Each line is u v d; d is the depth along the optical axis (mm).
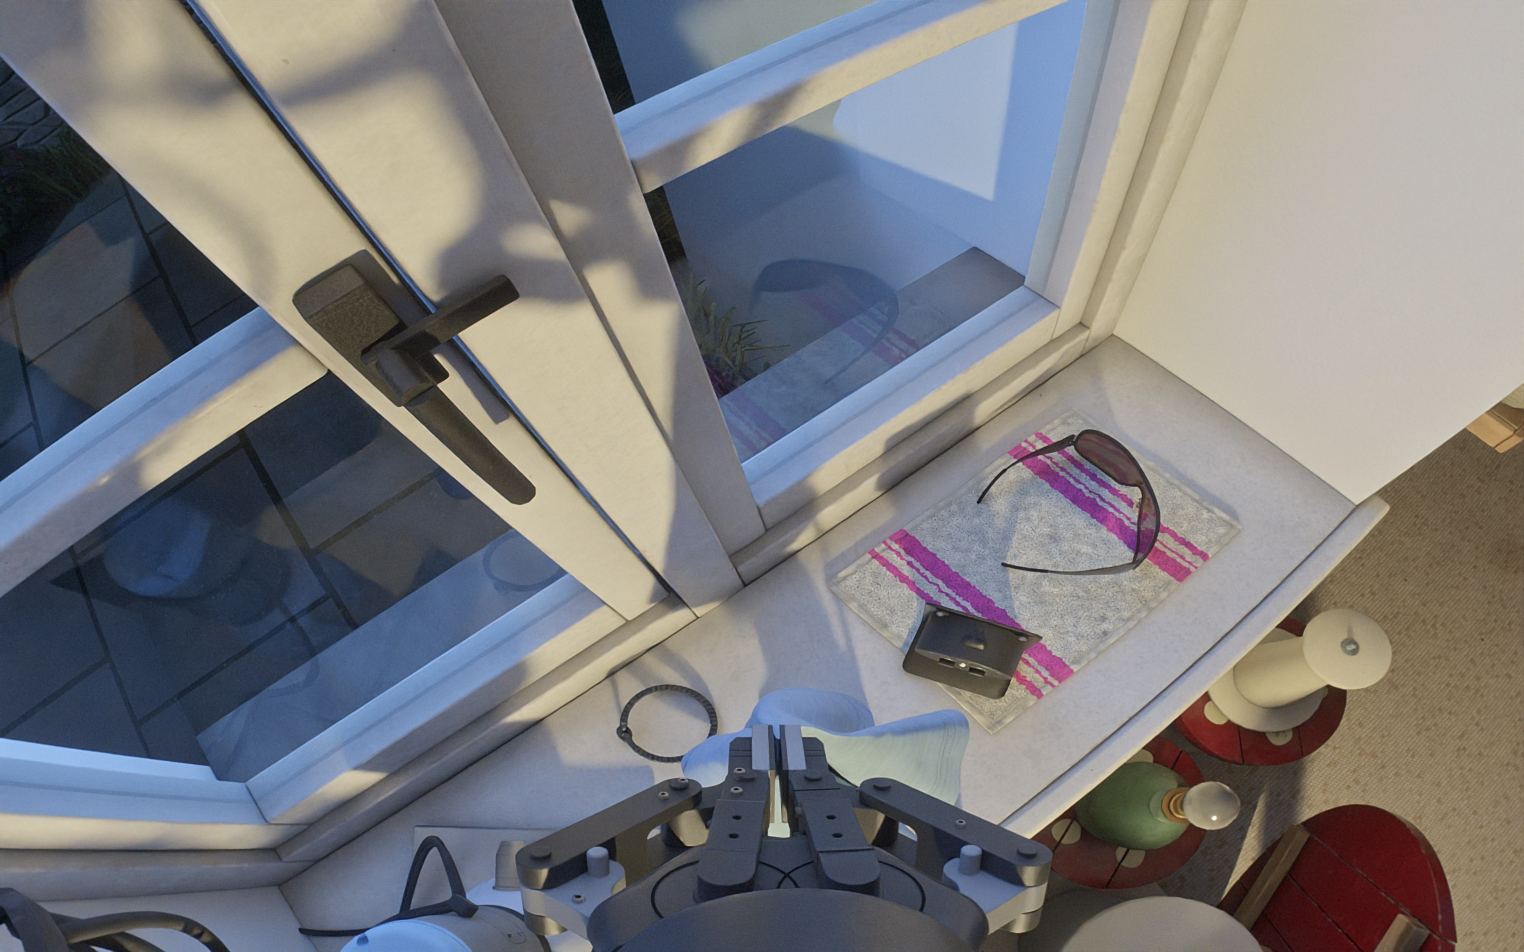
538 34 218
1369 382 562
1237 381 688
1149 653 626
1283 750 1048
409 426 321
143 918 152
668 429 447
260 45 162
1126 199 576
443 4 193
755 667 663
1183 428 723
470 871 585
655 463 440
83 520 251
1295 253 538
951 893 163
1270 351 629
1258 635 620
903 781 320
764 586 697
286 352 260
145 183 181
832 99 320
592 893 171
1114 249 629
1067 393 757
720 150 308
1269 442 705
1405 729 1300
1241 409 710
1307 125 453
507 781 636
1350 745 1305
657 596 632
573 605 593
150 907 463
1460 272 436
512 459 382
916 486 727
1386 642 872
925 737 322
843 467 658
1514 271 404
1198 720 1090
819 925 121
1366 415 587
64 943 113
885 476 696
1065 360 758
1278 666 983
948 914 155
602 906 159
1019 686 624
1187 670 617
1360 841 875
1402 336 508
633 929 150
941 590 672
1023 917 173
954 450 741
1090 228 580
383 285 259
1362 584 1452
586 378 346
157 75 162
